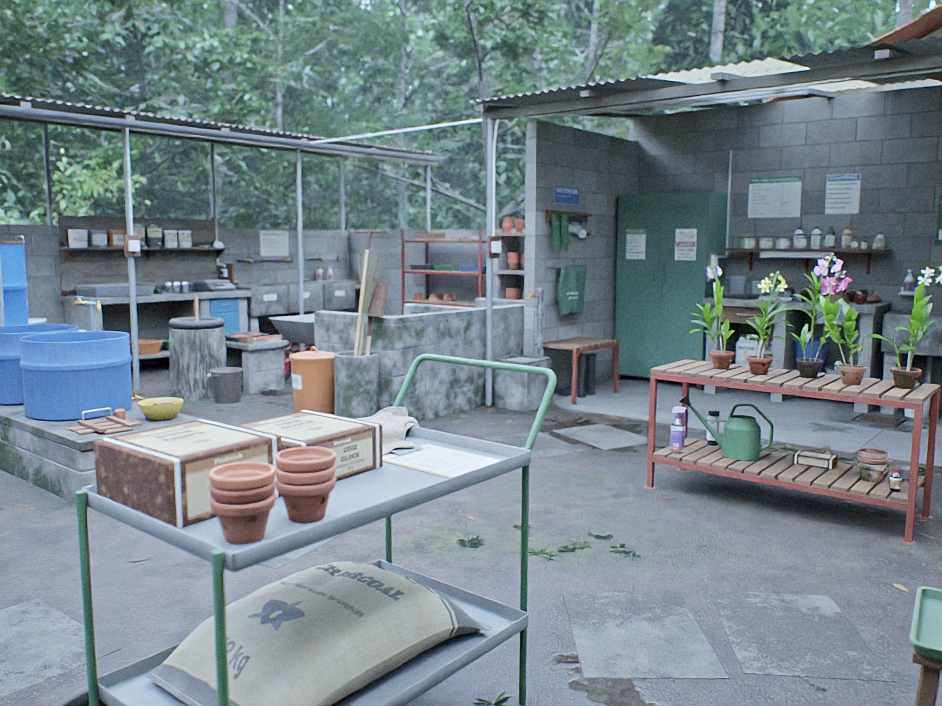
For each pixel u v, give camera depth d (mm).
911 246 6436
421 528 3677
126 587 3025
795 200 6977
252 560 1460
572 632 2690
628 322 7610
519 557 3340
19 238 7479
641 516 3852
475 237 8817
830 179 6777
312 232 10210
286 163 13620
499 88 15329
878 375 6474
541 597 2962
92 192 10506
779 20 20505
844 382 3779
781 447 5160
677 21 19633
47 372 4297
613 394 7011
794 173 6966
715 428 4418
